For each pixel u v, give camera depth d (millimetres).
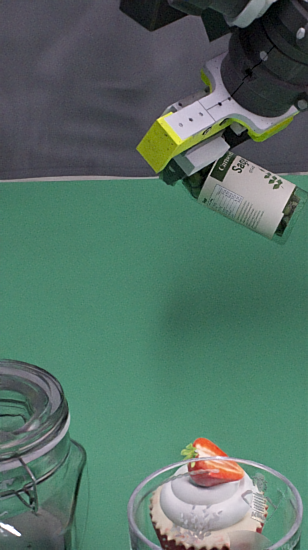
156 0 763
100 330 925
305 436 797
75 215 1121
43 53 1148
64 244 1064
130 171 1203
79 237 1077
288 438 795
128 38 1142
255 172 884
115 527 712
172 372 870
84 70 1159
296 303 965
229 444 789
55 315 947
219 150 827
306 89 791
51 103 1172
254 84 785
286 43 760
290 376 865
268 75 780
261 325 932
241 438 795
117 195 1164
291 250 1053
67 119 1181
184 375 866
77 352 895
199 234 1083
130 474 759
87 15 1135
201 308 957
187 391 847
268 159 1206
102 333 921
